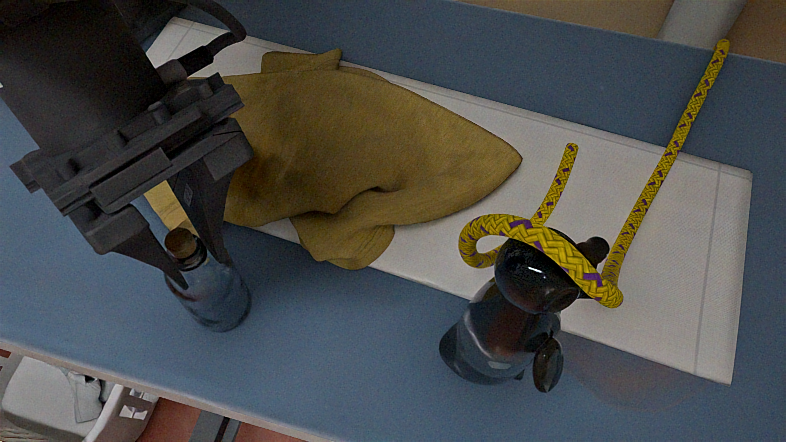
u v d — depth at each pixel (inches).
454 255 16.93
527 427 14.75
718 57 19.24
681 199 17.72
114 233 8.84
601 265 16.74
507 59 20.54
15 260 17.01
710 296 16.25
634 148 18.61
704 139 18.88
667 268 16.66
